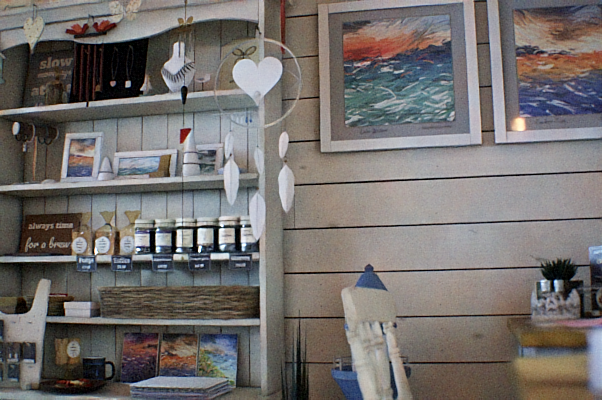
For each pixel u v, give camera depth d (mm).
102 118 2868
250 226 2637
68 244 2812
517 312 2476
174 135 2808
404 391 2189
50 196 2901
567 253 2460
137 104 2663
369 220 2625
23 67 2960
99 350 2782
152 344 2723
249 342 2658
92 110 2735
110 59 2778
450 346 2514
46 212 2898
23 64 2961
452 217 2561
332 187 2667
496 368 2470
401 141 2598
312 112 2715
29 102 2912
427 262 2563
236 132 2753
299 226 2679
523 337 1672
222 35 2809
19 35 2786
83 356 2795
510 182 2529
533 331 1677
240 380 2646
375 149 2623
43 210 2902
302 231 2675
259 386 2628
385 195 2622
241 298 2461
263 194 2487
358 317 2038
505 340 2474
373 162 2644
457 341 2510
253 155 2728
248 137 2740
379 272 2598
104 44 2803
